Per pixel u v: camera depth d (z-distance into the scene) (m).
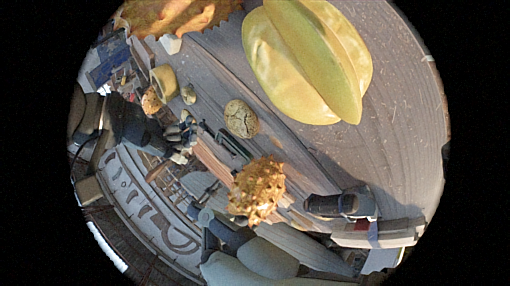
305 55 0.055
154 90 0.328
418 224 0.080
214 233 0.070
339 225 0.268
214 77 0.204
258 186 0.181
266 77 0.074
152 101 0.337
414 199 0.093
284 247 1.616
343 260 1.717
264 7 0.057
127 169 4.783
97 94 0.065
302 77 0.069
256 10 0.060
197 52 0.186
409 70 0.051
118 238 2.453
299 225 0.390
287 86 0.073
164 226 4.806
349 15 0.059
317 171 0.200
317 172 0.202
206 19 0.071
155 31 0.058
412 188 0.093
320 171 0.196
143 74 0.352
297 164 0.220
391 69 0.064
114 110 0.076
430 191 0.066
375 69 0.075
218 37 0.146
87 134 0.051
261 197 0.175
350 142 0.135
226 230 0.067
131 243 2.996
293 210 0.368
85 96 0.052
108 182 3.901
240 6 0.096
